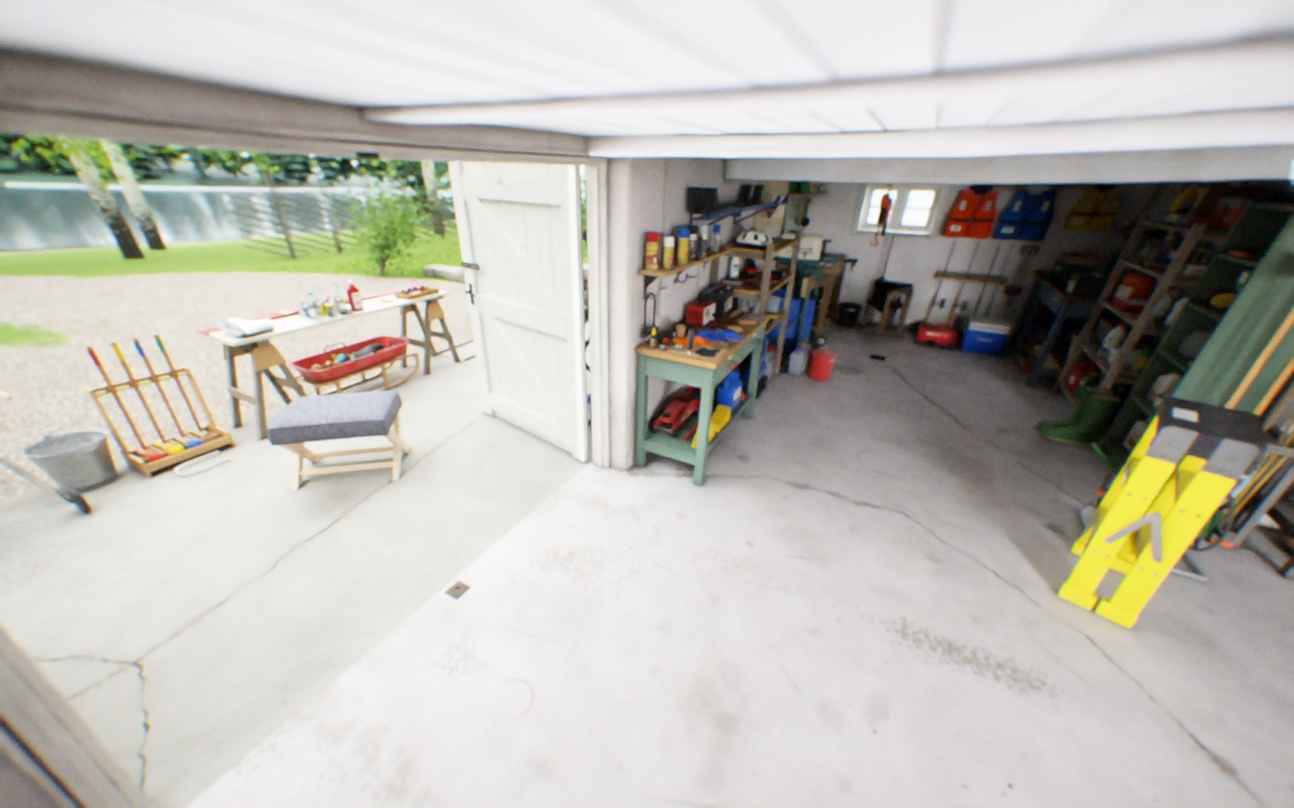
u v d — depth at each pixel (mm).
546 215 2630
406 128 1291
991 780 1581
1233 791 1605
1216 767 1664
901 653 1963
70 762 1163
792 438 3526
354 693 1777
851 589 2255
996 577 2349
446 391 4149
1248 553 2577
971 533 2629
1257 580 2412
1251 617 2213
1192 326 2996
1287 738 1759
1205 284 2906
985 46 535
